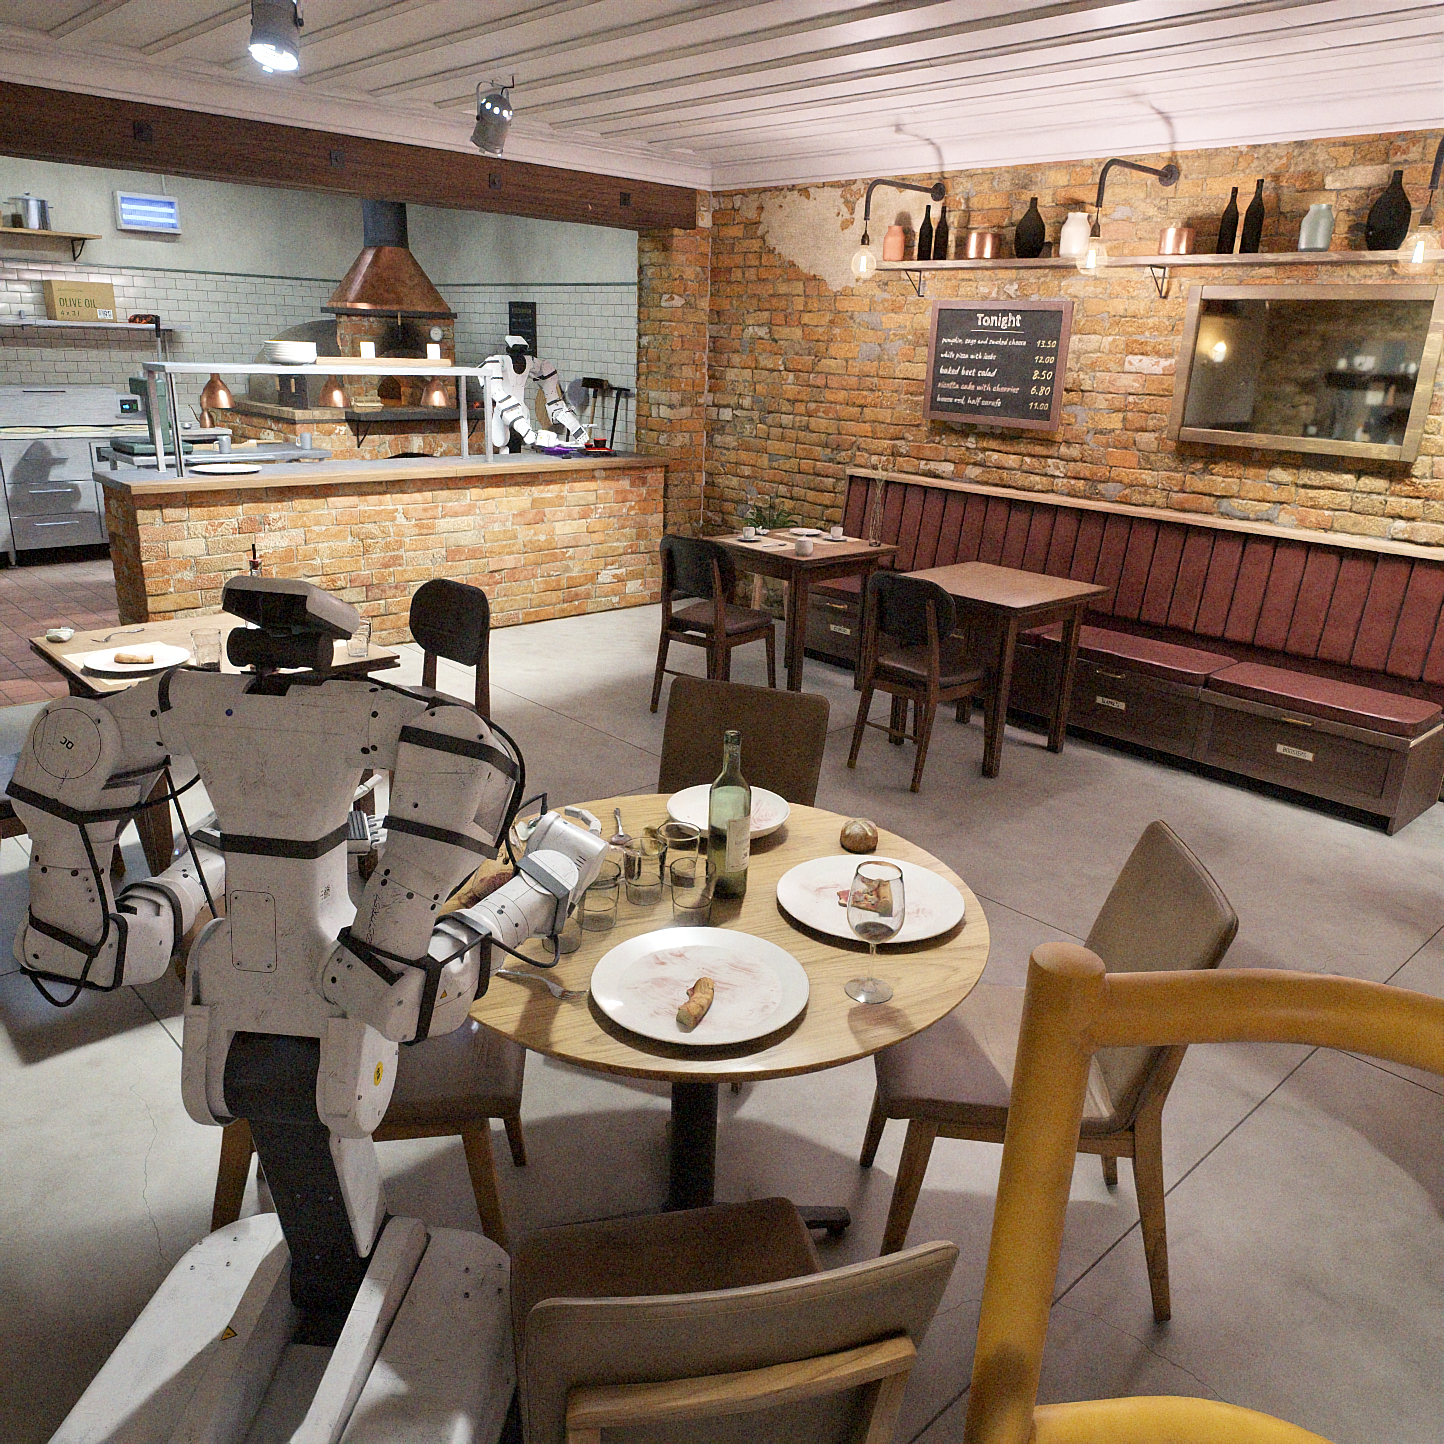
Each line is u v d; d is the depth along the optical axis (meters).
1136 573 5.317
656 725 5.231
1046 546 5.648
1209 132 4.855
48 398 7.984
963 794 4.573
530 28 3.954
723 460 7.427
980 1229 2.319
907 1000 1.735
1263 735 4.609
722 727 2.968
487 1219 2.022
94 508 8.024
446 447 8.675
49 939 1.389
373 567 6.176
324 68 4.829
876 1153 2.524
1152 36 3.734
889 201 6.111
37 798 1.308
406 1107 1.907
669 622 5.314
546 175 6.240
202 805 4.175
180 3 3.915
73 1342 1.980
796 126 5.596
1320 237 4.492
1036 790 4.646
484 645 3.849
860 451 6.606
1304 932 3.580
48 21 4.234
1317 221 4.478
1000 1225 1.330
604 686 5.776
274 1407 1.549
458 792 1.251
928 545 6.144
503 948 1.397
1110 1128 1.957
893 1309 1.150
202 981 1.381
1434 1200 2.452
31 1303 2.054
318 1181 1.493
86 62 4.639
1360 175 4.501
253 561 3.118
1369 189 4.498
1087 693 5.152
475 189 5.984
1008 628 4.537
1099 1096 2.016
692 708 2.987
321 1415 1.420
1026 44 3.957
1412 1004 1.224
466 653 3.920
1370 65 4.071
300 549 5.874
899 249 5.951
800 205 6.553
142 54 4.613
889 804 4.443
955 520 6.017
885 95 4.813
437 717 1.278
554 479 6.830
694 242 7.056
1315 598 4.768
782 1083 2.749
